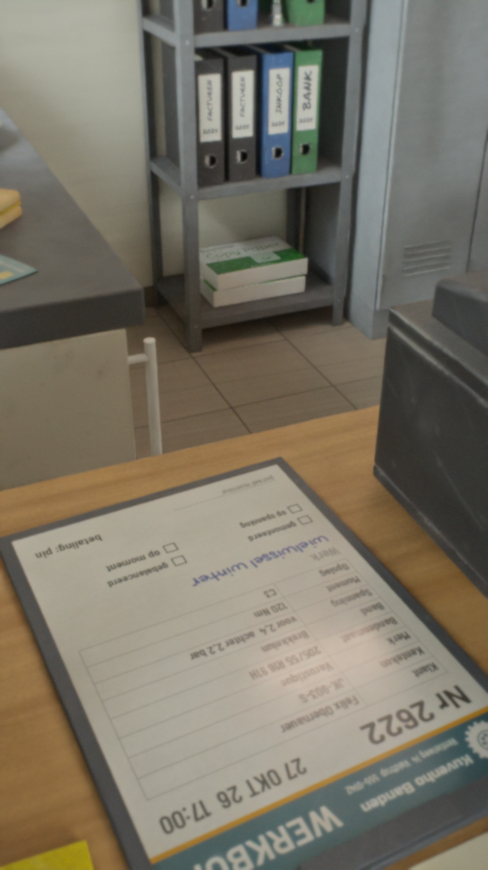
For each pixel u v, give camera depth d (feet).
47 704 1.164
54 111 8.058
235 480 1.553
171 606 1.294
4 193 3.102
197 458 1.634
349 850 0.976
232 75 7.419
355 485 1.565
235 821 1.008
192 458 1.634
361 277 8.690
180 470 1.602
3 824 1.020
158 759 1.077
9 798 1.048
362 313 8.828
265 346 8.684
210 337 8.842
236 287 8.632
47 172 3.620
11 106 7.896
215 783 1.049
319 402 7.803
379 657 1.213
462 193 8.211
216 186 7.825
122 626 1.261
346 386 8.035
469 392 1.223
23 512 1.500
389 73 7.483
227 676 1.185
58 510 1.505
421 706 1.143
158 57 8.166
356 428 1.719
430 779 1.054
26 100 7.918
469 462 1.258
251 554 1.390
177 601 1.303
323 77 8.547
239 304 8.714
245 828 1.001
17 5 7.502
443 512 1.354
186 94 7.250
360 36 7.568
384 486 1.518
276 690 1.165
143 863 0.967
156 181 8.725
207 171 7.754
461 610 1.308
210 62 7.276
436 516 1.376
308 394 7.918
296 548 1.402
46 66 7.837
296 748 1.090
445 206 8.213
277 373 8.236
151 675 1.186
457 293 1.257
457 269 8.652
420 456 1.383
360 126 8.103
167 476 1.587
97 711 1.137
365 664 1.202
